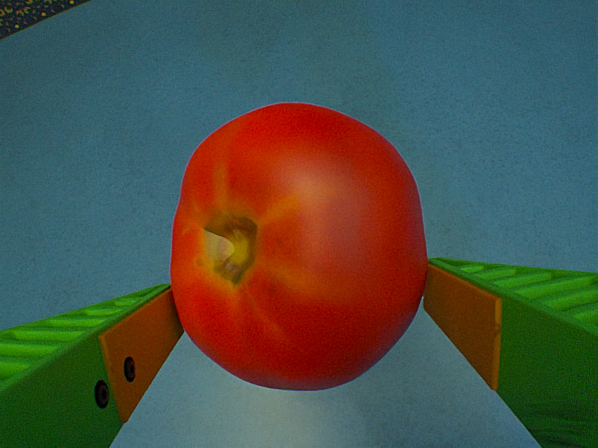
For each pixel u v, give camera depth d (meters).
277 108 0.080
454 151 0.433
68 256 0.428
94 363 0.056
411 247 0.078
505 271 0.075
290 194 0.071
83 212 0.447
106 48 0.550
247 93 0.486
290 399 0.356
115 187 0.455
